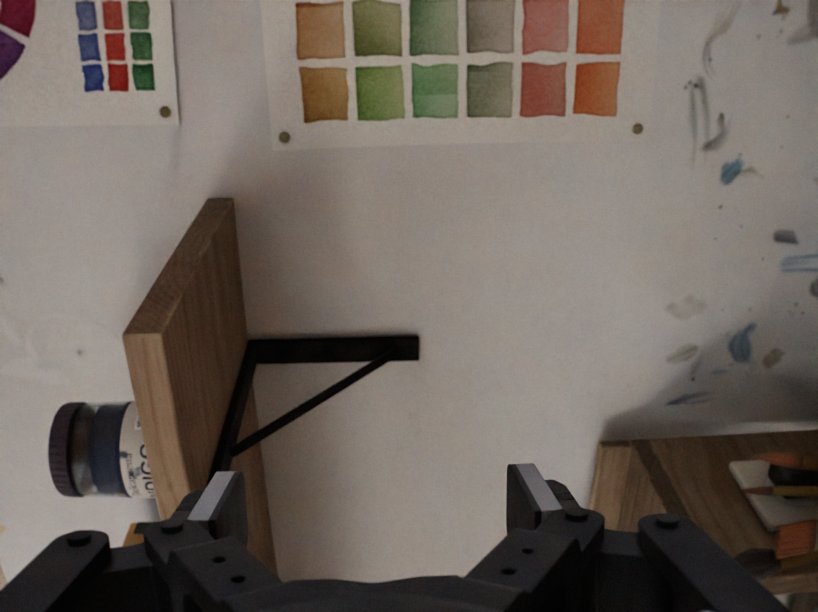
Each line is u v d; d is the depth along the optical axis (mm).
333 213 607
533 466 197
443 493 742
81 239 603
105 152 573
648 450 677
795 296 664
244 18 535
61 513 731
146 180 585
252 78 555
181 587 131
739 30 556
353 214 608
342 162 589
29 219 593
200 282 477
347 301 643
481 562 128
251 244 615
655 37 552
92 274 618
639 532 154
